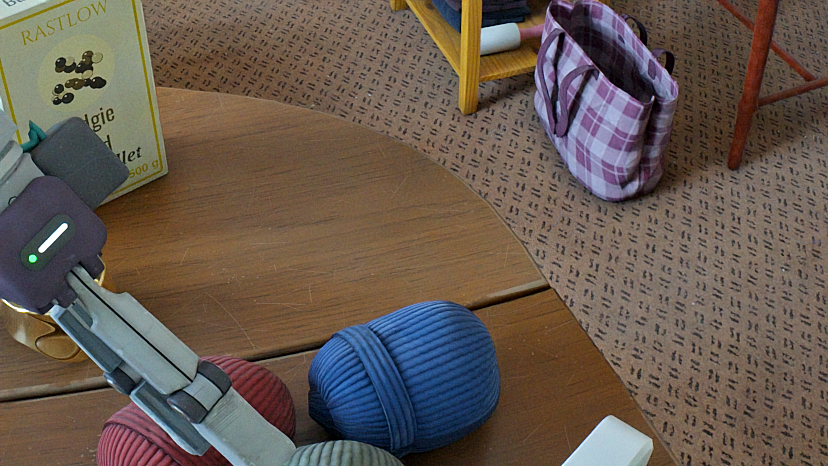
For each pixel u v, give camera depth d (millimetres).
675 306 1270
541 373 426
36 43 536
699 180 1495
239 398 271
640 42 1509
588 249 1422
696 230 1395
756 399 1077
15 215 266
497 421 407
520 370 431
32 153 292
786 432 1012
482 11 1860
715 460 1016
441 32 1919
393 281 504
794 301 1204
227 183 603
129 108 585
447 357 388
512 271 491
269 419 387
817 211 1349
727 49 1808
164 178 617
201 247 555
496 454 391
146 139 601
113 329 270
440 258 512
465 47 1728
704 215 1419
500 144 1700
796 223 1341
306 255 535
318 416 400
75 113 566
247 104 676
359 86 1940
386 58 2013
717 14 1928
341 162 603
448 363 386
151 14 2332
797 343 1135
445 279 497
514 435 397
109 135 585
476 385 382
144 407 315
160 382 267
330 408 394
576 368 423
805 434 997
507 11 1900
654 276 1335
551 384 418
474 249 513
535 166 1627
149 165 610
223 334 491
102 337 270
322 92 1943
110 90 573
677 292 1293
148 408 312
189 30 2240
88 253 271
